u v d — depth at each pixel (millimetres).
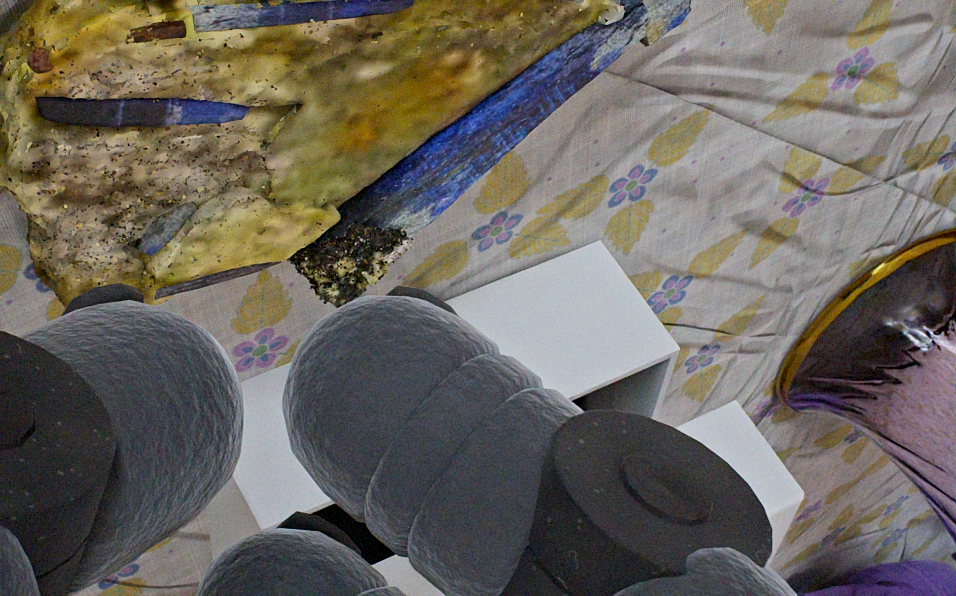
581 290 295
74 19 181
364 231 231
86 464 126
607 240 307
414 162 230
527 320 290
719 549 127
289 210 222
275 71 201
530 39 224
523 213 284
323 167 221
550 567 128
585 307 293
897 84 320
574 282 296
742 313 363
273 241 224
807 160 324
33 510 119
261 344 271
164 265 216
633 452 135
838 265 370
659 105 281
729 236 331
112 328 144
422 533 134
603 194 294
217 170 210
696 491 133
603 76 265
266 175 217
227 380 150
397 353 137
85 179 198
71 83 185
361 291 238
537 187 279
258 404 274
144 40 186
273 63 200
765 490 270
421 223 239
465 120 230
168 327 147
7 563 117
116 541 136
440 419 134
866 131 328
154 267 217
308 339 143
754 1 272
